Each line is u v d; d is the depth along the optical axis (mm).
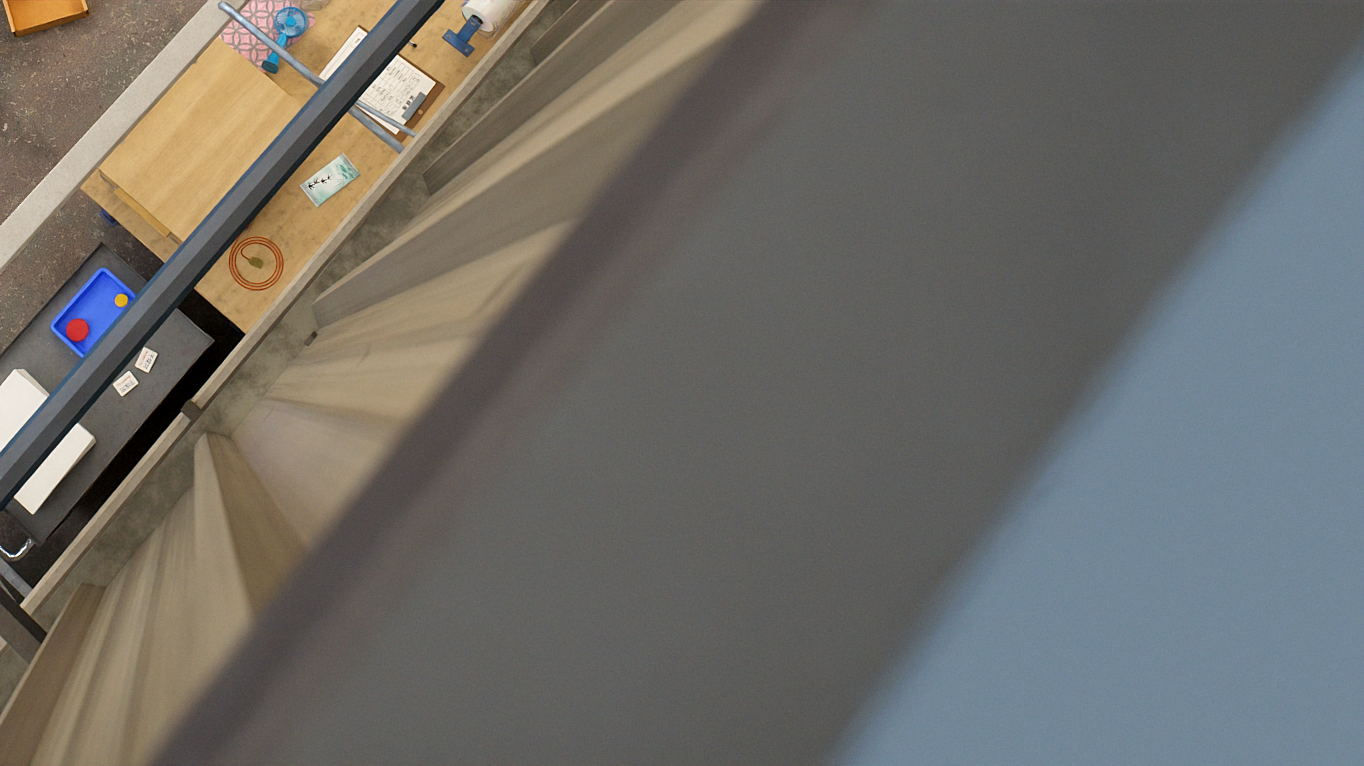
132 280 3553
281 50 1997
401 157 1725
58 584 1595
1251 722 116
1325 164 164
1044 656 140
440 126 1734
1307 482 130
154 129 3377
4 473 1420
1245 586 126
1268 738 114
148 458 1626
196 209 3319
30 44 4557
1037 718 135
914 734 148
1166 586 134
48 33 4567
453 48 3702
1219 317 158
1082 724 130
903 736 149
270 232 3568
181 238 3300
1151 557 138
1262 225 165
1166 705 124
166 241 3565
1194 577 132
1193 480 141
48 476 3335
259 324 1669
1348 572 119
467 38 3665
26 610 1582
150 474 1628
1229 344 153
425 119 3647
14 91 4512
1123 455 153
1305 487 129
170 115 3387
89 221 4386
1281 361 144
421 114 3648
